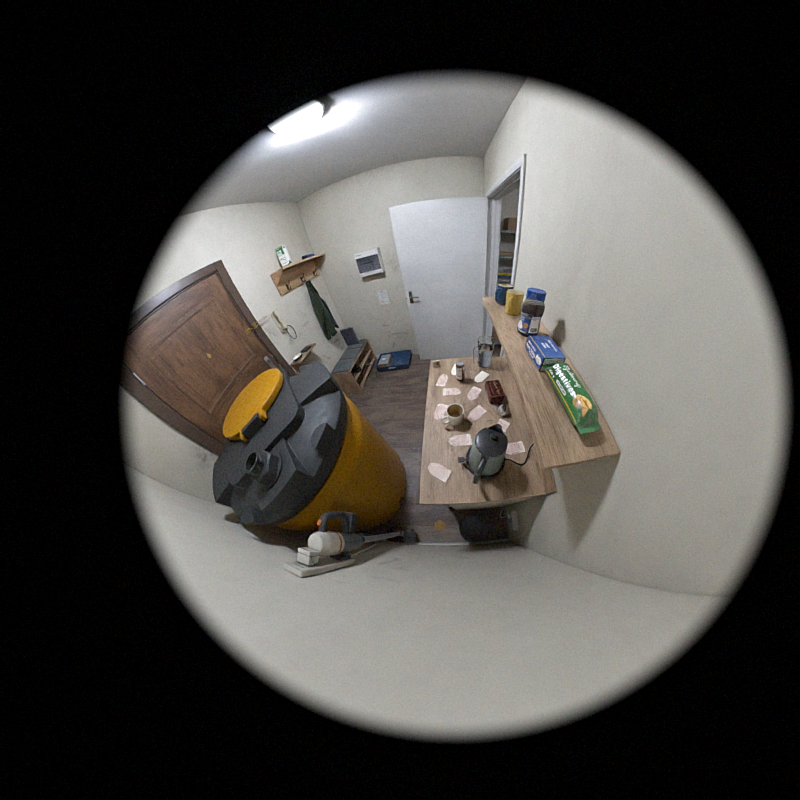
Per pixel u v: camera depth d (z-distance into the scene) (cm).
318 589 22.4
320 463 54.2
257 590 10.7
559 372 36.1
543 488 65.4
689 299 9.9
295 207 70.6
